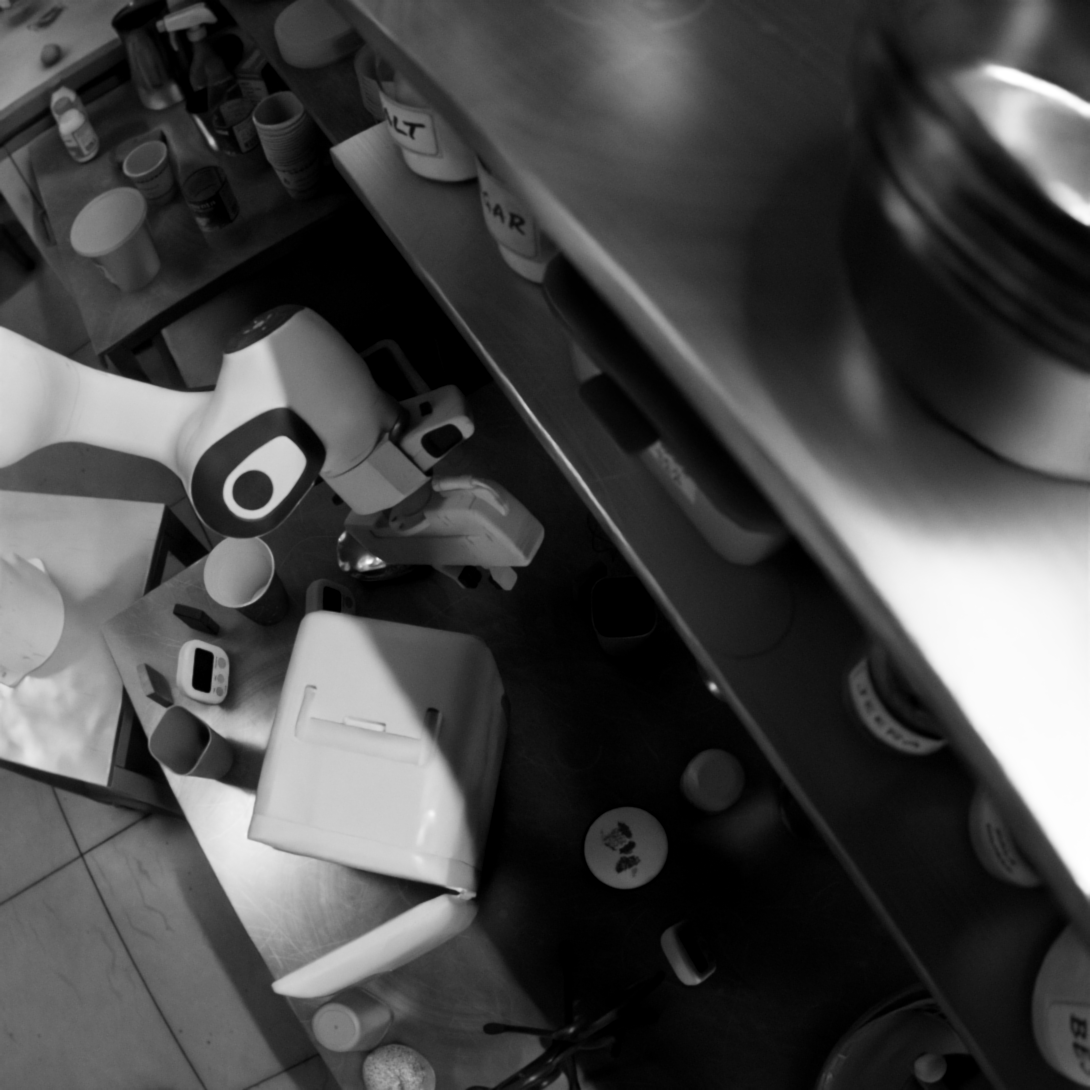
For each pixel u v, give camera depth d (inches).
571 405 23.76
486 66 13.04
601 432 23.43
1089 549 9.66
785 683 20.80
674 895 35.88
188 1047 62.94
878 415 10.44
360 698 29.21
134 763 59.74
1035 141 10.20
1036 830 8.65
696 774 35.40
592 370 21.71
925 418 10.40
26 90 58.04
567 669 39.75
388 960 27.40
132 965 65.65
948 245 7.91
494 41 13.29
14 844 69.65
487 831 34.23
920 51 7.00
